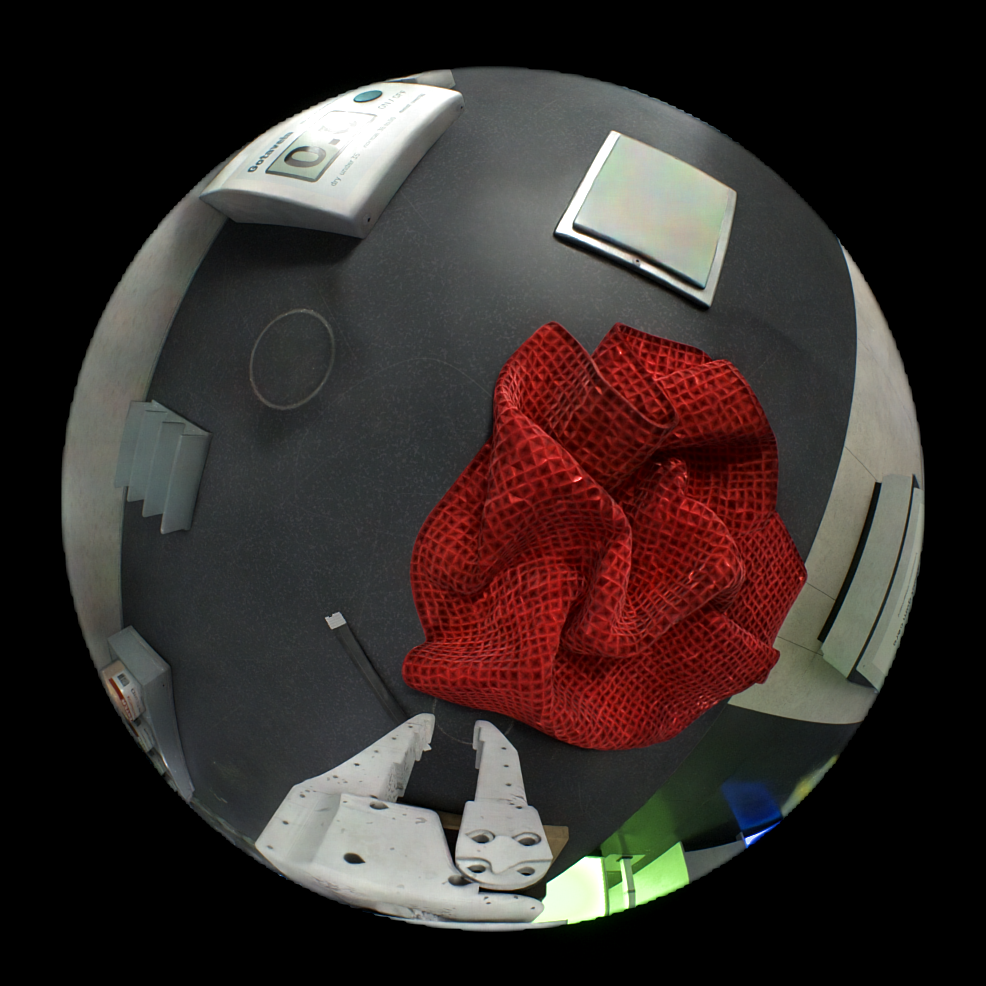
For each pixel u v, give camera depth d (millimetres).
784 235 190
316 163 162
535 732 238
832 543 1091
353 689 243
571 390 195
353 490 229
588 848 251
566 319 212
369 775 97
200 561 242
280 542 236
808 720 1165
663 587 197
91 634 191
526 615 203
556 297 211
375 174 179
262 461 231
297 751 255
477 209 207
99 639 209
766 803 1227
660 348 207
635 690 227
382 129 166
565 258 208
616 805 243
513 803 92
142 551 247
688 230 189
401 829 65
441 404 221
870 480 1052
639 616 195
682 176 183
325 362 222
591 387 181
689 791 1225
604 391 176
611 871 1309
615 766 238
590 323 211
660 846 1274
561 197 203
